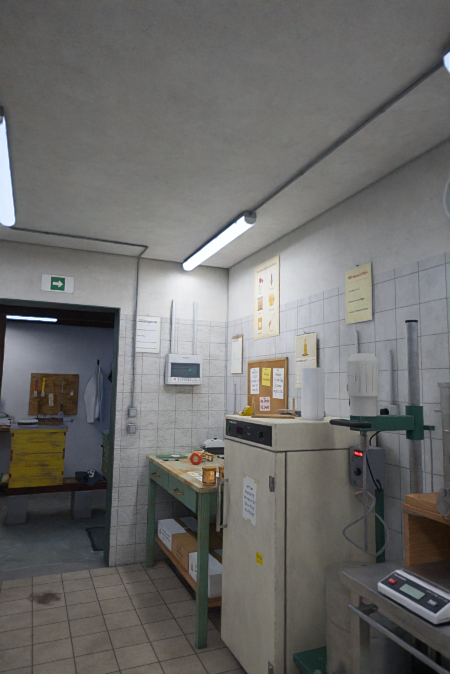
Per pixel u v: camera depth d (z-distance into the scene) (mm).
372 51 1489
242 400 3774
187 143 2071
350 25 1385
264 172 2337
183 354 3973
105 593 3105
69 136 2030
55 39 1461
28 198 2714
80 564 3600
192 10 1340
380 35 1422
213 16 1360
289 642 1969
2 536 4229
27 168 2337
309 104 1772
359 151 2115
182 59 1541
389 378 2205
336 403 2611
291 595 1995
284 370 3152
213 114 1848
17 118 1899
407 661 1643
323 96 1722
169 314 3961
